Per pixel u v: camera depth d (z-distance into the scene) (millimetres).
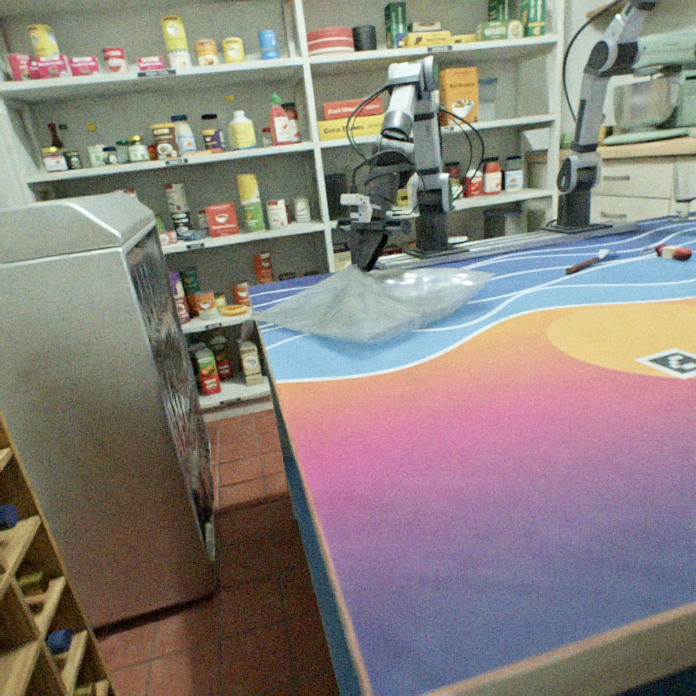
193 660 1087
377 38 2066
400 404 562
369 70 2059
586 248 1198
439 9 2085
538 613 294
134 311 953
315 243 2249
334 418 550
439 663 273
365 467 455
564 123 2374
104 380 980
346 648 812
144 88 1840
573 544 340
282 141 1852
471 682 261
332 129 1895
